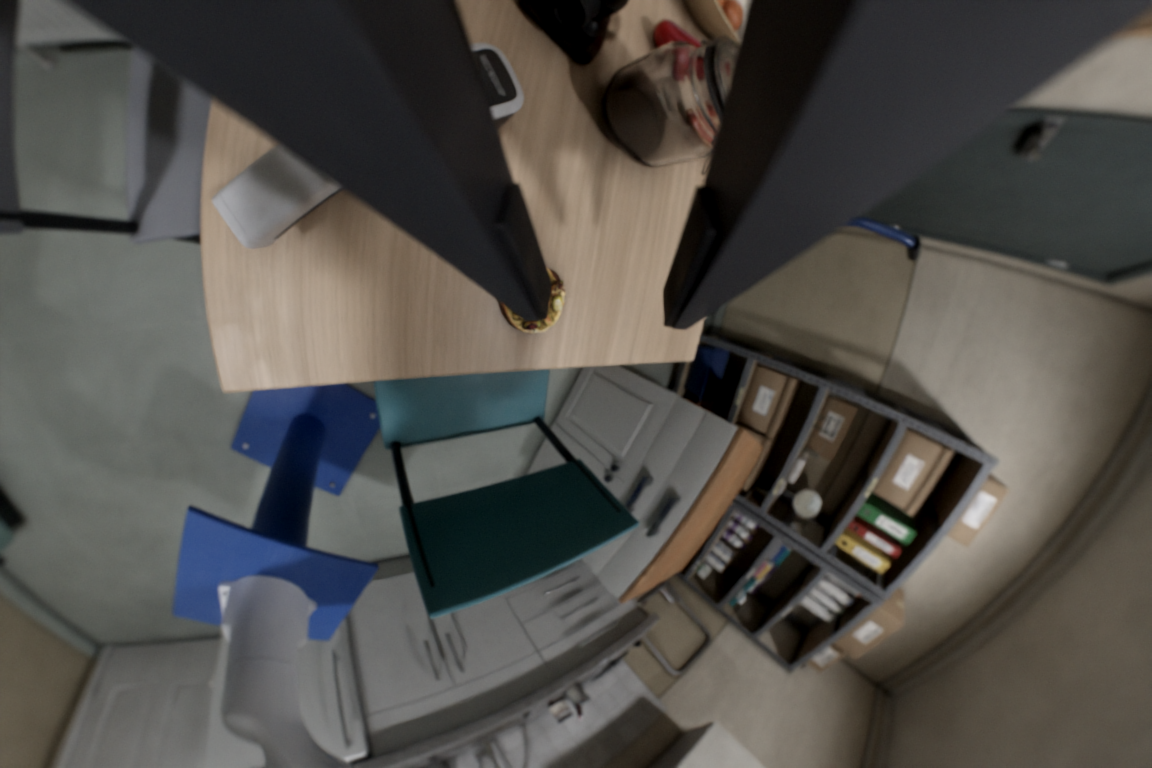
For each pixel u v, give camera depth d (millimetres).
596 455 1156
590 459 1171
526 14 147
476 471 1247
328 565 341
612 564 934
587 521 461
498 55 125
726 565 1661
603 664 808
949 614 497
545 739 739
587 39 167
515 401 670
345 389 797
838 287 1170
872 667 745
